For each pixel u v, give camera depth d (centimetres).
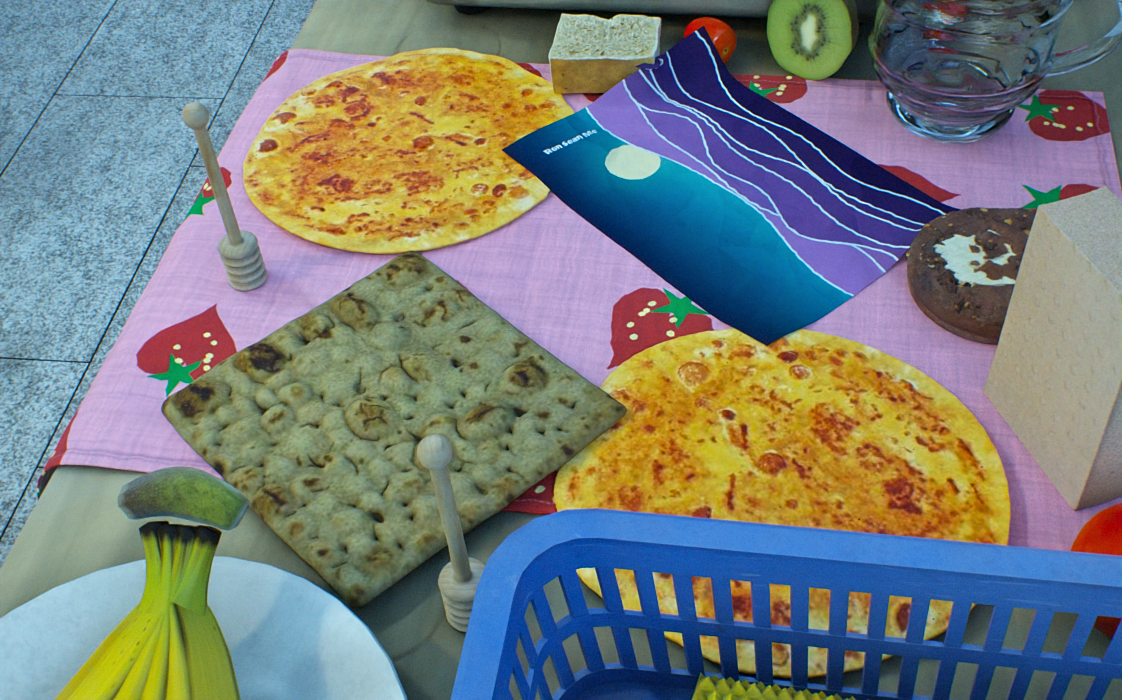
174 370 62.4
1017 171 69.1
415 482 55.5
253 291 66.1
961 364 59.8
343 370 60.9
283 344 62.2
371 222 68.7
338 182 71.1
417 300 63.9
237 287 66.0
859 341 61.1
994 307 59.6
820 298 63.3
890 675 49.2
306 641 49.8
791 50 75.4
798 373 59.2
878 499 54.2
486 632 41.9
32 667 49.9
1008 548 42.9
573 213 68.8
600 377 60.5
